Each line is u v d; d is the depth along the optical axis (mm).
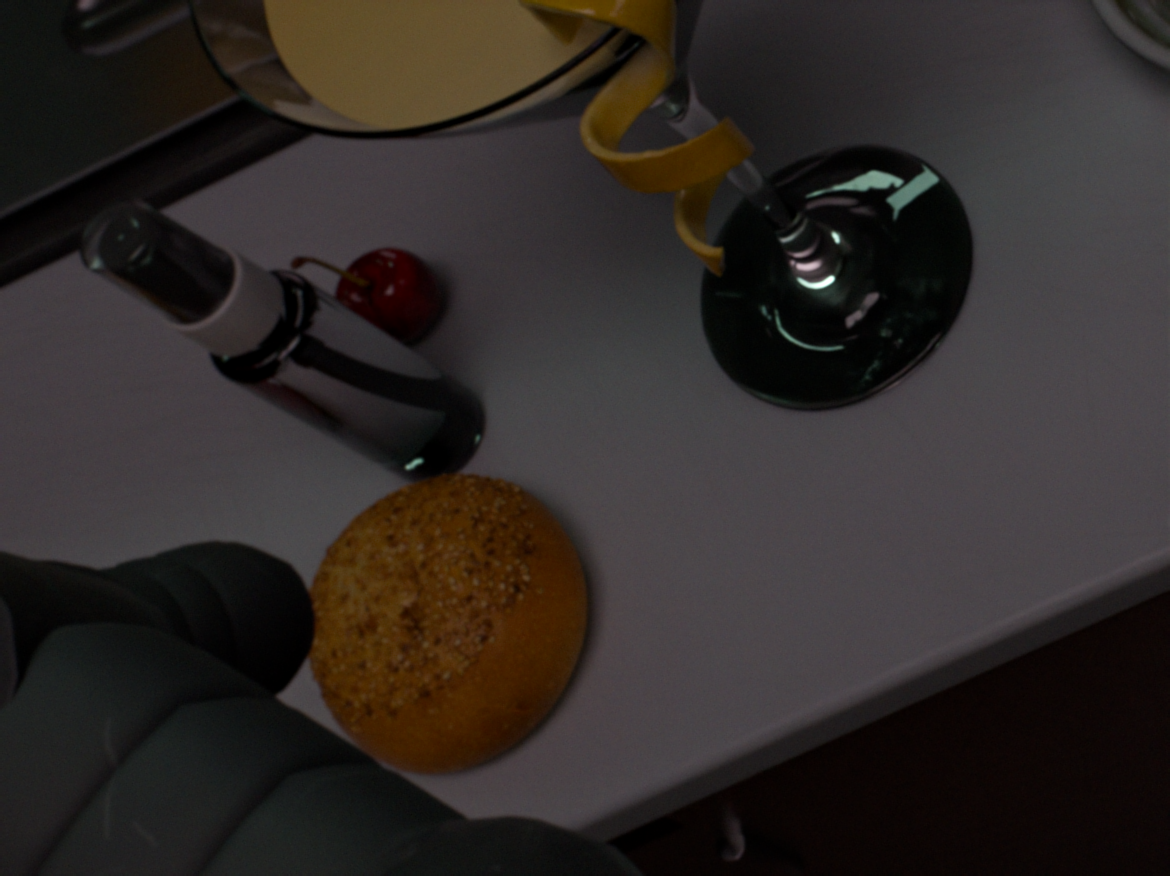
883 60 539
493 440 527
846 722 472
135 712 96
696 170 334
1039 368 483
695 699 475
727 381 511
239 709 99
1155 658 626
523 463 521
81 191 612
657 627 487
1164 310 479
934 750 632
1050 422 476
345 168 587
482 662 466
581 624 482
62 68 578
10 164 593
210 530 545
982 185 511
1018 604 459
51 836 93
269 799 94
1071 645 592
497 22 356
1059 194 503
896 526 477
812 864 690
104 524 558
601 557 501
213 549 155
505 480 520
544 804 476
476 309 548
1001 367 487
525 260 550
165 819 93
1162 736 696
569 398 525
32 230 612
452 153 576
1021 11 531
